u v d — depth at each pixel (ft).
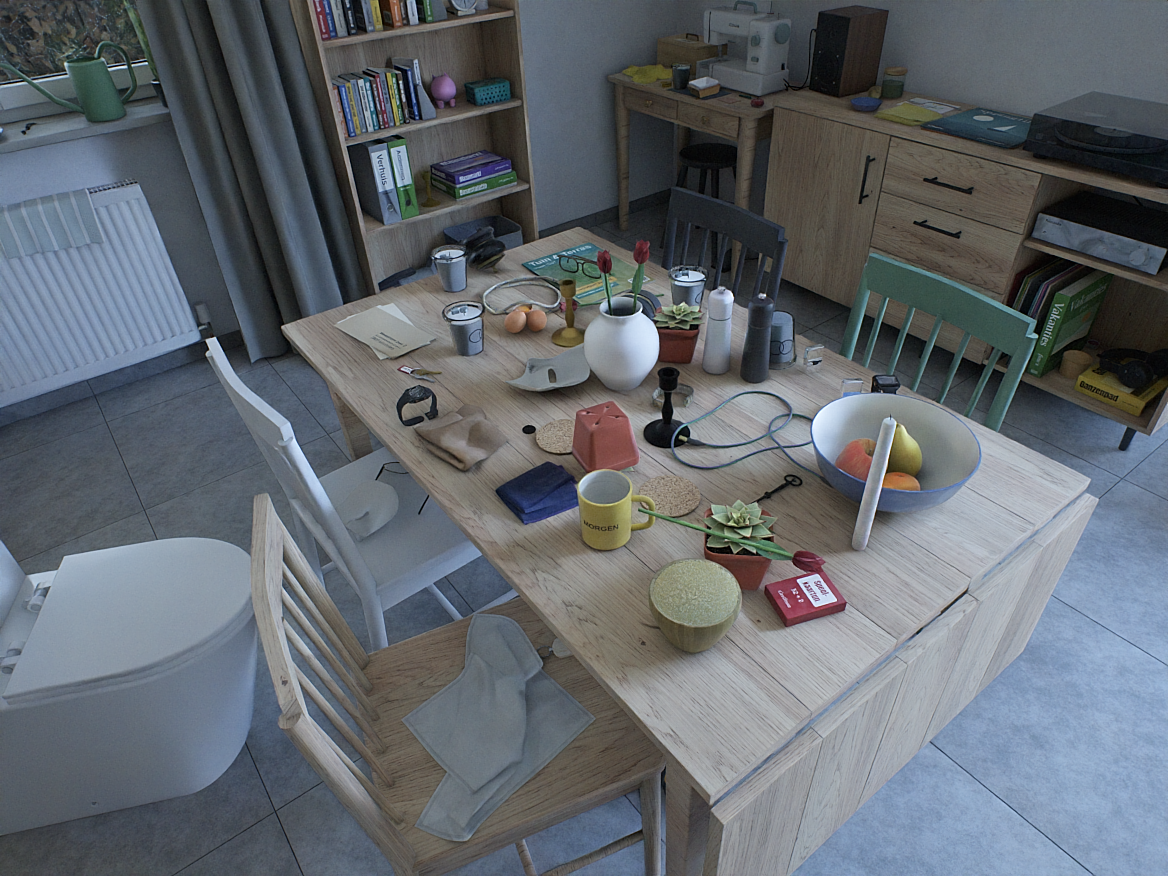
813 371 4.964
